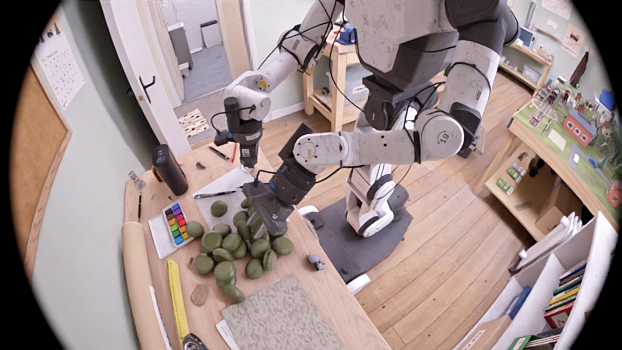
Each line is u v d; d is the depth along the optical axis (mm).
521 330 591
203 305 490
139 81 806
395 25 401
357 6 455
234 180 761
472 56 310
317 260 554
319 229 1303
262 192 459
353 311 489
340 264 1142
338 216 1381
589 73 1896
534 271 933
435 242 1407
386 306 1160
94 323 283
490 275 1198
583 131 902
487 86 321
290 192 488
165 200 707
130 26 779
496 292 1111
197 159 835
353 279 1166
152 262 555
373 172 826
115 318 367
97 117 649
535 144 1002
